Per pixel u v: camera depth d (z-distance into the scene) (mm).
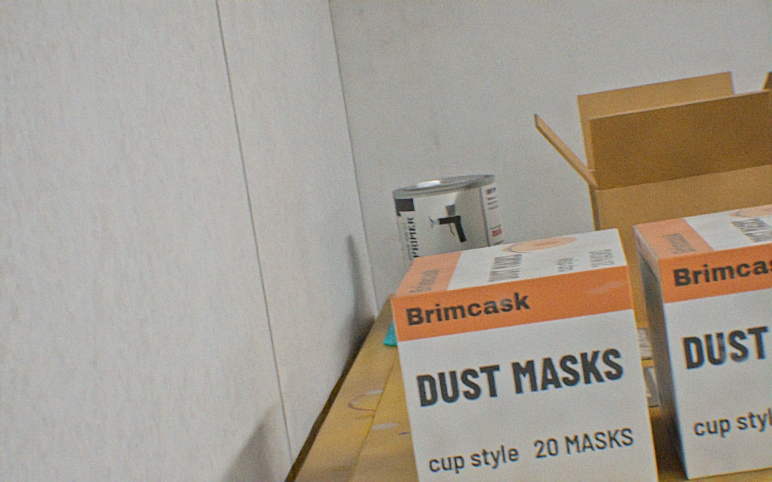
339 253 1915
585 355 1109
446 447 1123
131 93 1042
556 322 1108
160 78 1129
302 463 1464
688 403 1107
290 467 1403
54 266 832
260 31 1582
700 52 2143
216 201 1257
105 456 872
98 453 860
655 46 2146
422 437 1123
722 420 1107
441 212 1927
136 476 925
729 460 1109
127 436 919
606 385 1110
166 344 1038
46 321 806
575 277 1104
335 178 1977
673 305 1101
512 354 1113
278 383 1404
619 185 1675
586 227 2176
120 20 1042
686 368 1104
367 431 1407
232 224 1306
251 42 1521
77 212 886
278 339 1435
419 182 2185
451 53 2165
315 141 1851
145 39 1102
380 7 2165
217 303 1207
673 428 1177
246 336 1296
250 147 1436
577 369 1110
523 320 1110
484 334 1113
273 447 1340
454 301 1112
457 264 1227
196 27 1278
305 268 1645
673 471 1138
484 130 2172
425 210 1932
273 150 1556
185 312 1102
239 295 1292
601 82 2155
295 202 1643
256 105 1498
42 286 808
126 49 1046
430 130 2177
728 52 2140
